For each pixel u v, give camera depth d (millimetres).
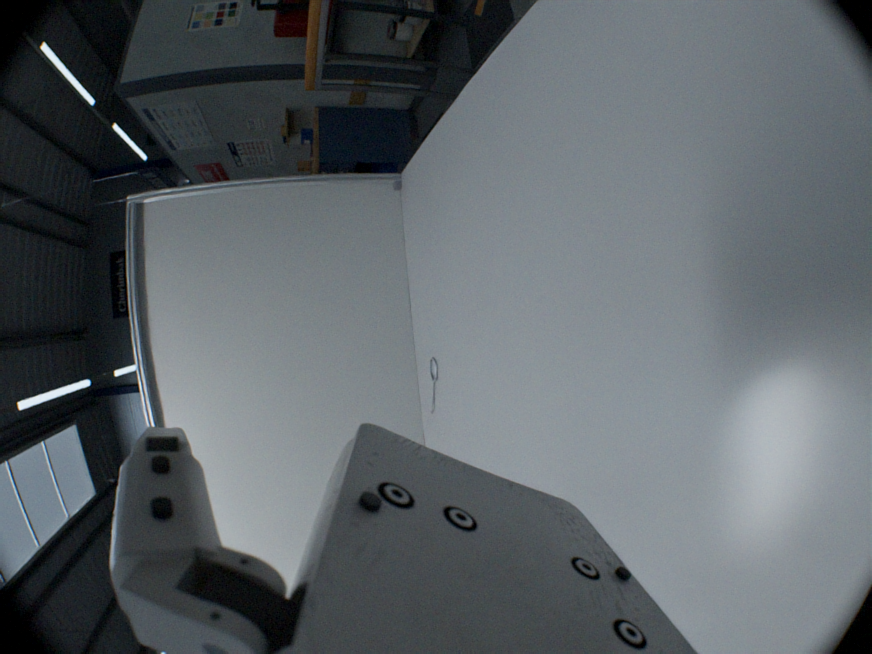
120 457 5868
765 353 160
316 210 778
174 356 671
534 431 416
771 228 147
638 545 259
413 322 858
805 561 118
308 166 3230
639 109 217
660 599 226
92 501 4458
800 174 123
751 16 113
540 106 324
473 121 461
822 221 117
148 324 645
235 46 1763
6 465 2571
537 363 398
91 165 5090
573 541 79
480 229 489
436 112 2399
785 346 147
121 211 5769
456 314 605
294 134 2874
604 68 236
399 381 865
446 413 709
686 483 216
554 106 305
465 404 611
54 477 3603
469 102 463
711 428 198
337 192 793
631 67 211
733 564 168
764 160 141
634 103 220
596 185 278
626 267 263
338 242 800
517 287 420
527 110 346
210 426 704
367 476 69
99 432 5593
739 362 177
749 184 154
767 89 124
